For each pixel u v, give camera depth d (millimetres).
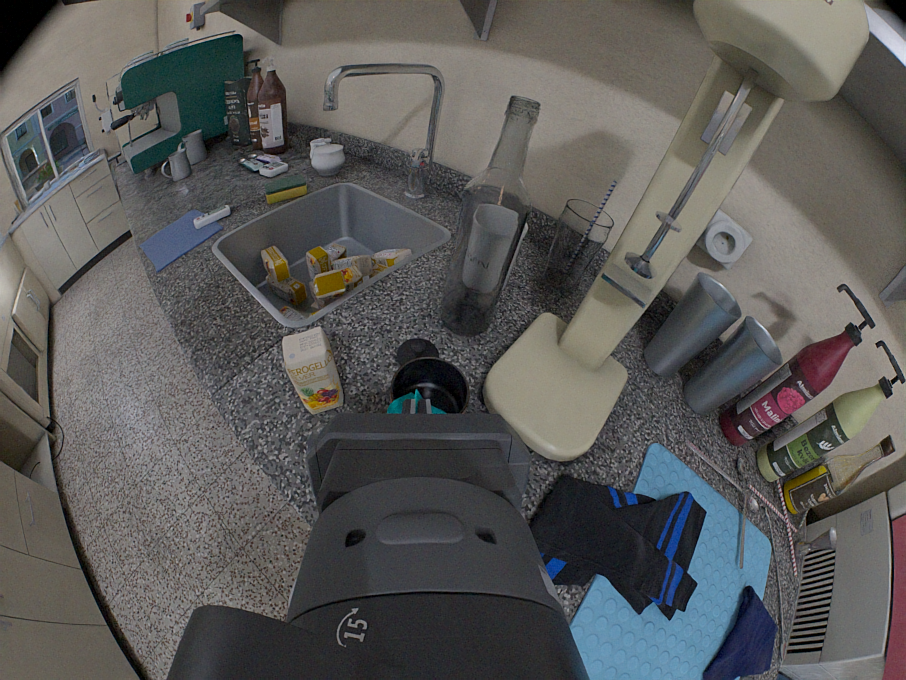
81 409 914
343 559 69
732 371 376
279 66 581
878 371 265
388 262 654
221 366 342
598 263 571
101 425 933
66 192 720
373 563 66
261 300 405
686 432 442
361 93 569
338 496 114
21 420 504
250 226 502
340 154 608
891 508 237
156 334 1259
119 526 775
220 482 1029
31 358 668
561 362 407
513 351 399
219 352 351
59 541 480
